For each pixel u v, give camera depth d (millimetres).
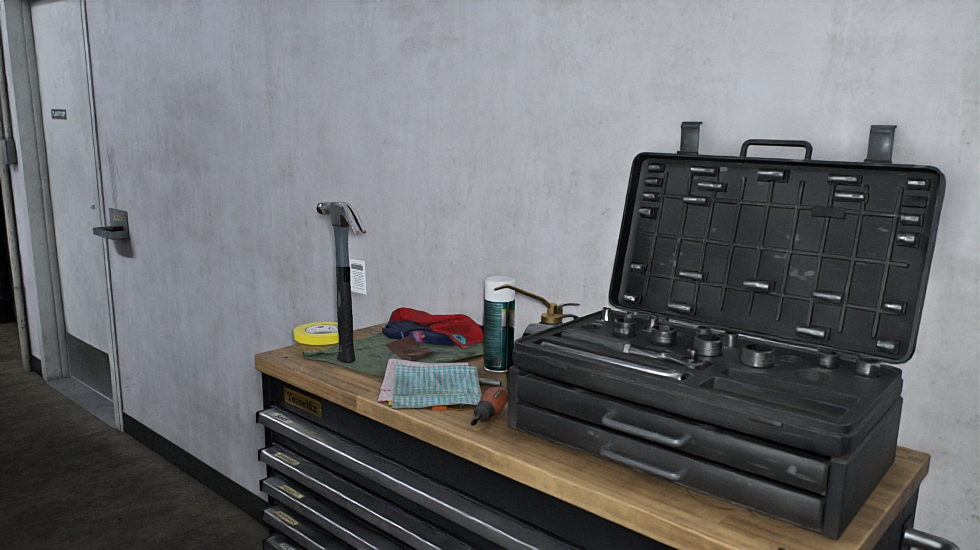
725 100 1364
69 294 4053
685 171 1401
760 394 1038
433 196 1909
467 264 1864
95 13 3079
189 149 2721
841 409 971
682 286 1385
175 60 2693
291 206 2340
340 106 2106
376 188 2054
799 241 1263
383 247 2071
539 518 1134
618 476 1085
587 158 1581
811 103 1265
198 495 2960
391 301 2082
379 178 2039
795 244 1266
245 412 2731
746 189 1327
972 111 1115
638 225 1452
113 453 3310
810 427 923
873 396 1009
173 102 2749
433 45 1831
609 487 1053
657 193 1426
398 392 1368
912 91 1163
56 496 2934
